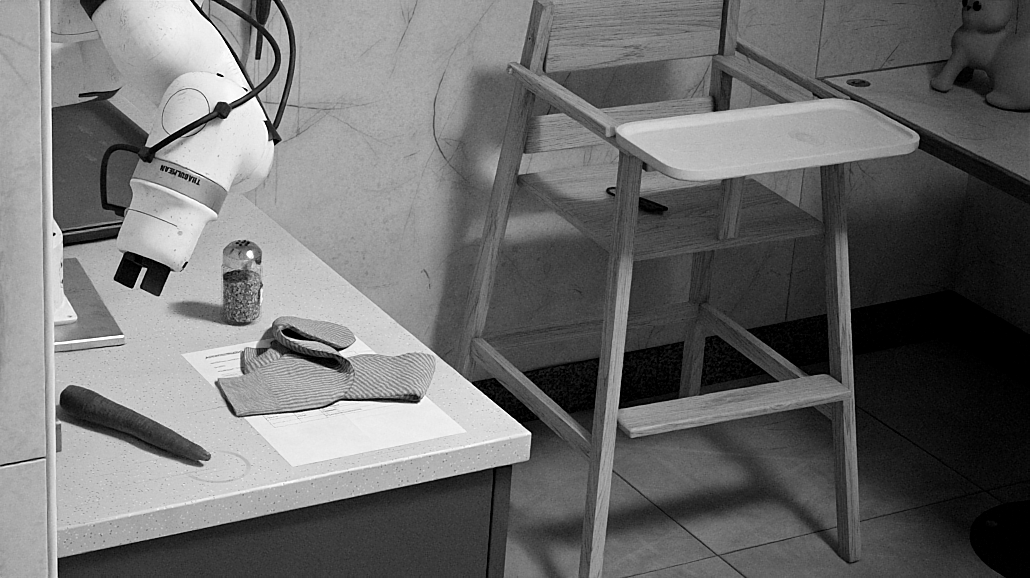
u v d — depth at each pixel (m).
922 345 4.608
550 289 4.177
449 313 4.099
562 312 4.208
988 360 4.534
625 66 4.064
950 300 4.609
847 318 3.693
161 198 1.907
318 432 2.165
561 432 3.690
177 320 2.383
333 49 3.797
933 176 4.479
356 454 2.128
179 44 1.949
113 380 2.253
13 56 1.630
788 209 3.714
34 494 1.772
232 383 2.242
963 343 4.593
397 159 3.931
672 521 3.937
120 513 2.016
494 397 4.203
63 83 2.278
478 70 3.934
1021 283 4.429
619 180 3.498
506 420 2.198
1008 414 4.339
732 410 3.613
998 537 3.894
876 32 4.281
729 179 3.550
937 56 4.368
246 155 1.941
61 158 2.770
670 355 4.348
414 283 4.042
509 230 4.088
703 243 3.585
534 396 3.760
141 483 2.067
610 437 3.576
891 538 3.902
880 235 4.476
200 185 1.904
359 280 3.990
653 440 4.206
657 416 3.587
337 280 2.487
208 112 1.905
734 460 4.144
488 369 3.902
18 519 1.775
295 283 2.476
